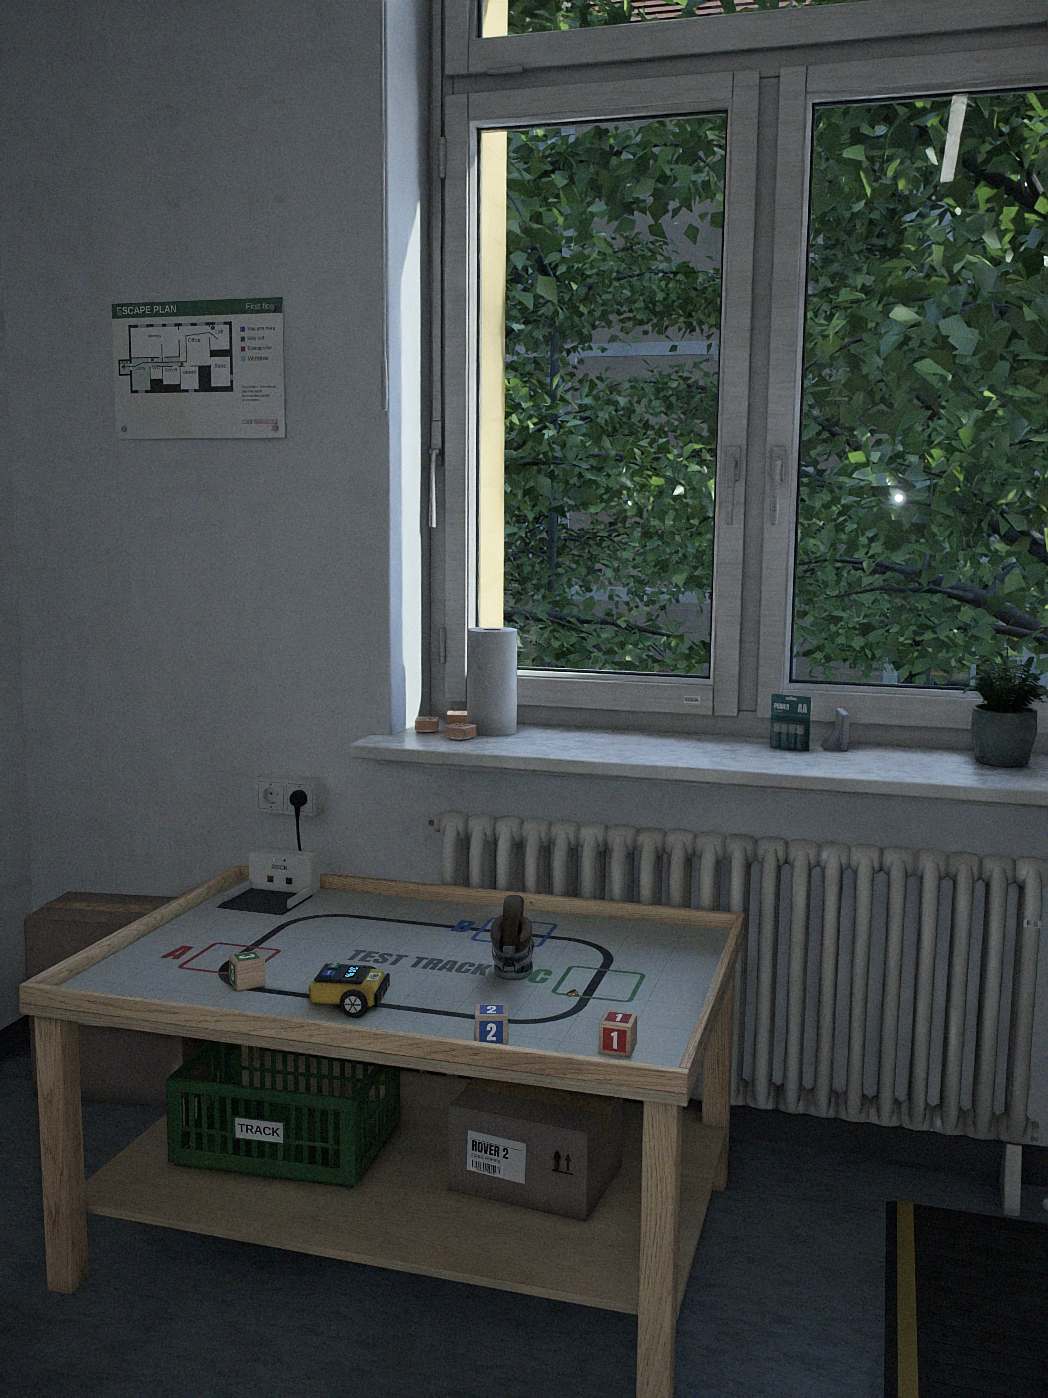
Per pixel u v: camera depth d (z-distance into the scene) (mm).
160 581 2918
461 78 2806
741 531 2752
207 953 2324
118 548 2937
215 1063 2486
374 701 2811
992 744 2506
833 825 2567
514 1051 1856
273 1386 1948
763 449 2737
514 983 2193
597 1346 2047
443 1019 2038
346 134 2651
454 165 2816
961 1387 1952
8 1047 3074
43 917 2823
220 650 2900
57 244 2873
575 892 2693
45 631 3023
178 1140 2308
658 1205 1842
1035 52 2469
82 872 3088
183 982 2184
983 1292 2187
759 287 2693
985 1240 2343
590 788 2699
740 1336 2075
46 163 2852
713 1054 2474
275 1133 2262
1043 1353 2031
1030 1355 2026
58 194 2855
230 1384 1951
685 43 2646
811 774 2431
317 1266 2254
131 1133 2720
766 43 2603
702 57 2660
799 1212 2439
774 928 2494
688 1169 2330
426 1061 1898
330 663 2828
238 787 2936
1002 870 2377
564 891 2600
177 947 2354
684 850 2538
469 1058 1878
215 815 2963
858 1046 2468
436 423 2916
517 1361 2009
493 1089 2288
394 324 2711
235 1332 2073
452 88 2817
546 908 2583
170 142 2763
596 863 2582
